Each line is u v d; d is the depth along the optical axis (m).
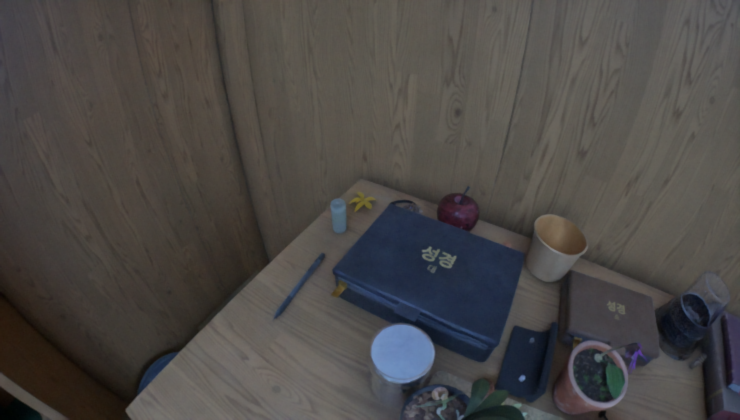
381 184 0.698
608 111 0.376
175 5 0.542
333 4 0.498
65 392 0.371
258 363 0.375
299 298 0.457
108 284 0.627
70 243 0.509
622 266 0.491
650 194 0.397
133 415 0.291
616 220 0.456
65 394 0.365
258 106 0.754
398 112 0.573
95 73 0.450
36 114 0.363
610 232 0.474
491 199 0.576
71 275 0.524
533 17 0.360
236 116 0.823
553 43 0.367
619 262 0.491
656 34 0.272
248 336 0.404
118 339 0.680
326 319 0.431
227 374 0.358
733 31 0.191
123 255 0.654
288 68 0.637
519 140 0.484
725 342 0.294
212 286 0.989
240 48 0.668
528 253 0.502
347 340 0.407
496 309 0.372
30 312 0.426
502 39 0.404
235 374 0.359
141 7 0.473
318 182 0.803
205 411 0.316
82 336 0.569
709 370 0.291
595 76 0.360
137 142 0.606
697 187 0.338
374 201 0.635
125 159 0.592
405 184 0.664
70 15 0.343
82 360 0.572
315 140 0.723
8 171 0.337
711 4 0.194
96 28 0.407
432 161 0.598
